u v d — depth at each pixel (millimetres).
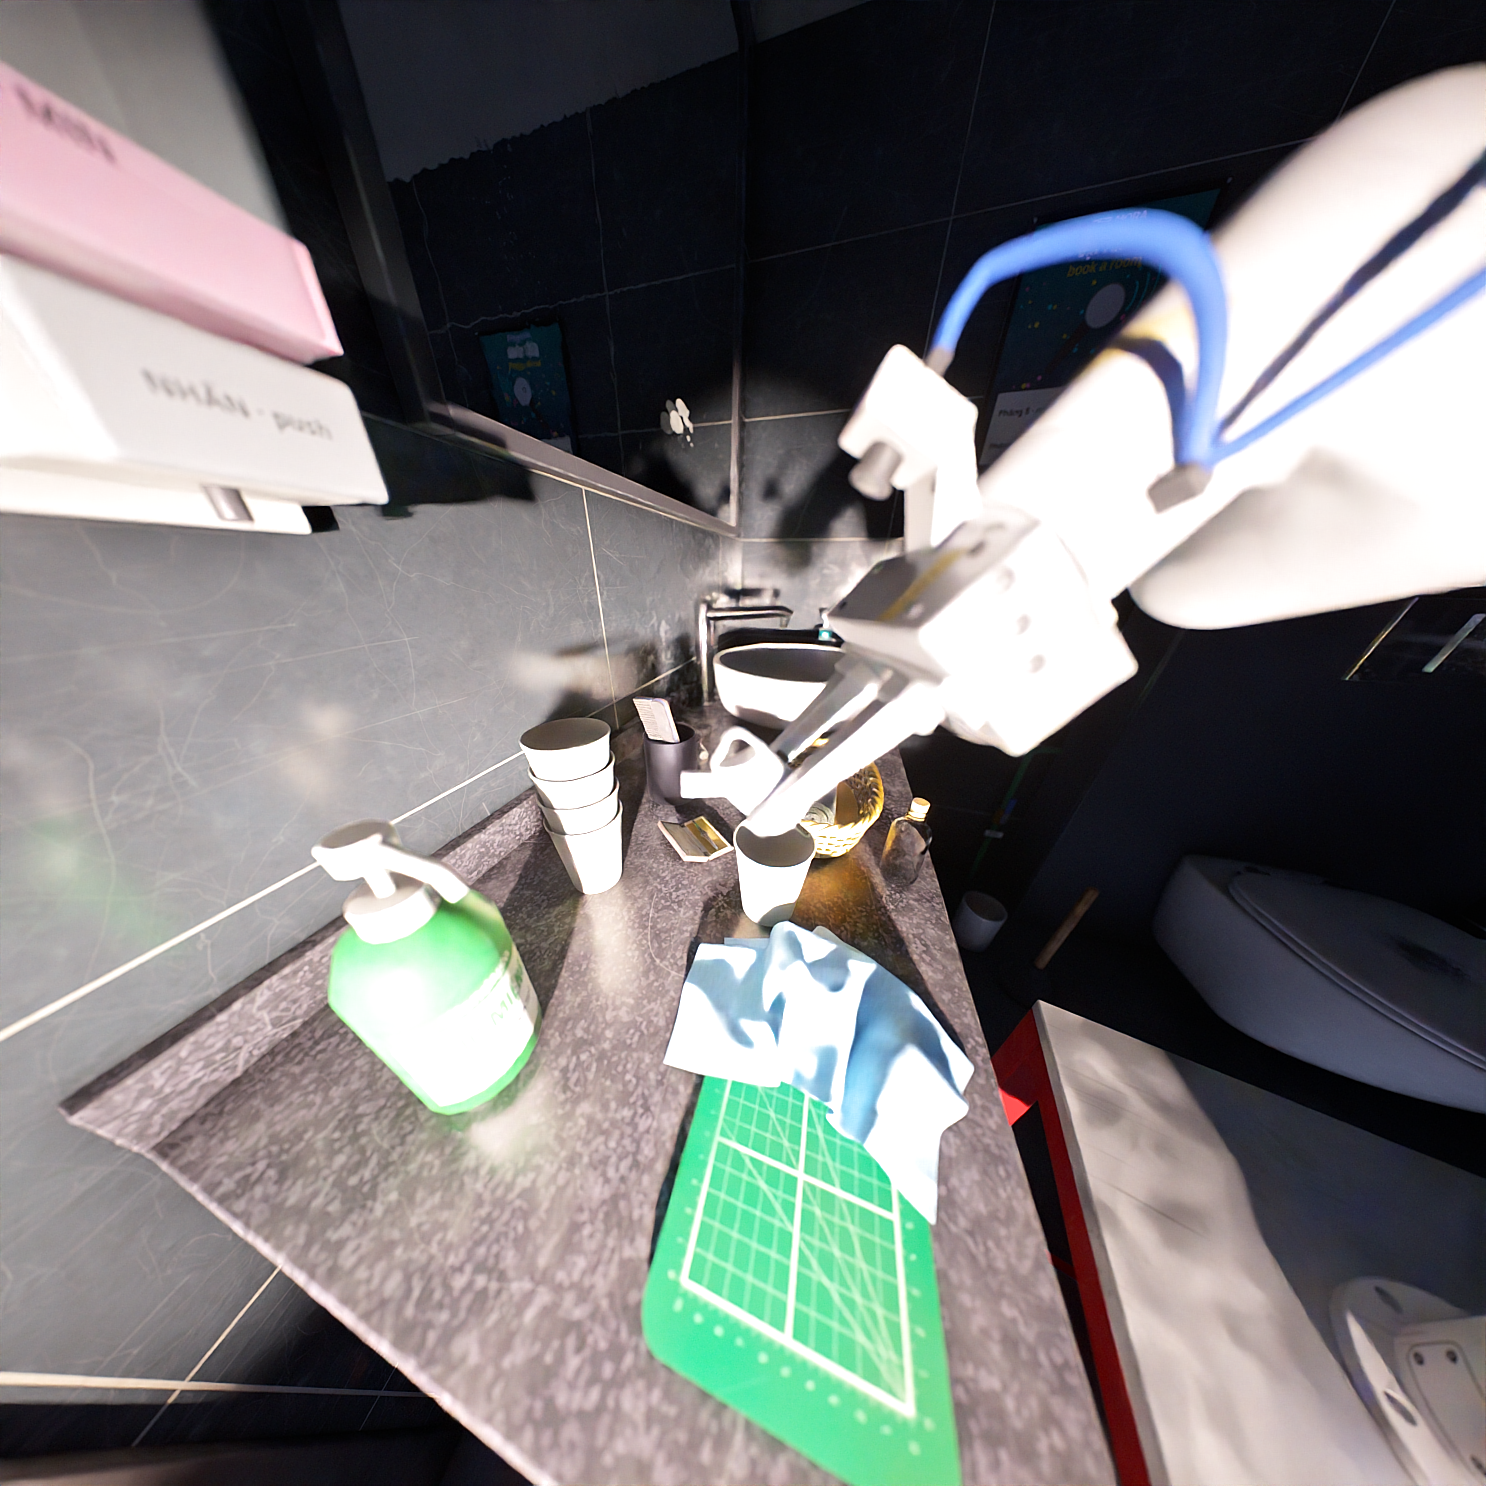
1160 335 111
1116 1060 314
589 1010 269
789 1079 229
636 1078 233
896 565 172
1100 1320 219
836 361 914
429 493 299
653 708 422
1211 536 151
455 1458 486
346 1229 179
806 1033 242
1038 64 661
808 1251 173
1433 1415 174
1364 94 590
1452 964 663
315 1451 316
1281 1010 757
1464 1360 171
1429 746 770
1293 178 102
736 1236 176
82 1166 192
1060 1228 666
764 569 1183
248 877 234
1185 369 106
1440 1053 586
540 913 345
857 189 784
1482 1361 167
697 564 852
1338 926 734
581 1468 132
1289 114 615
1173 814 974
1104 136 673
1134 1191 247
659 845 433
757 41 738
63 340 108
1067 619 109
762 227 850
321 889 270
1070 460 118
